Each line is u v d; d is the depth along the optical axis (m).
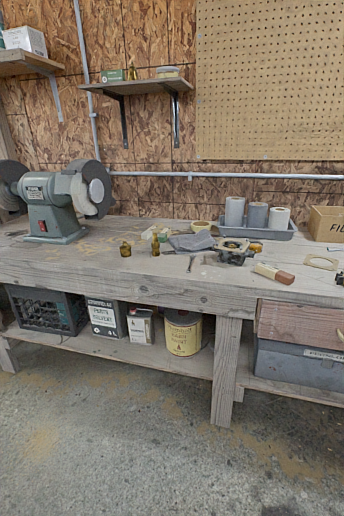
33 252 1.005
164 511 0.872
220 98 1.070
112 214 1.476
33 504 0.892
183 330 1.041
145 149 1.269
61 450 1.052
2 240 1.136
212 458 1.015
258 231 1.070
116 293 0.902
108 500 0.902
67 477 0.966
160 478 0.958
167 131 1.206
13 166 1.098
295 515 0.852
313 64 0.945
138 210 1.421
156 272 0.835
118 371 1.410
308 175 1.105
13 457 1.031
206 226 1.179
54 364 1.461
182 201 1.333
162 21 1.030
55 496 0.914
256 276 0.798
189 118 1.157
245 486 0.930
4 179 1.063
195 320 1.050
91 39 1.124
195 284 0.792
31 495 0.916
